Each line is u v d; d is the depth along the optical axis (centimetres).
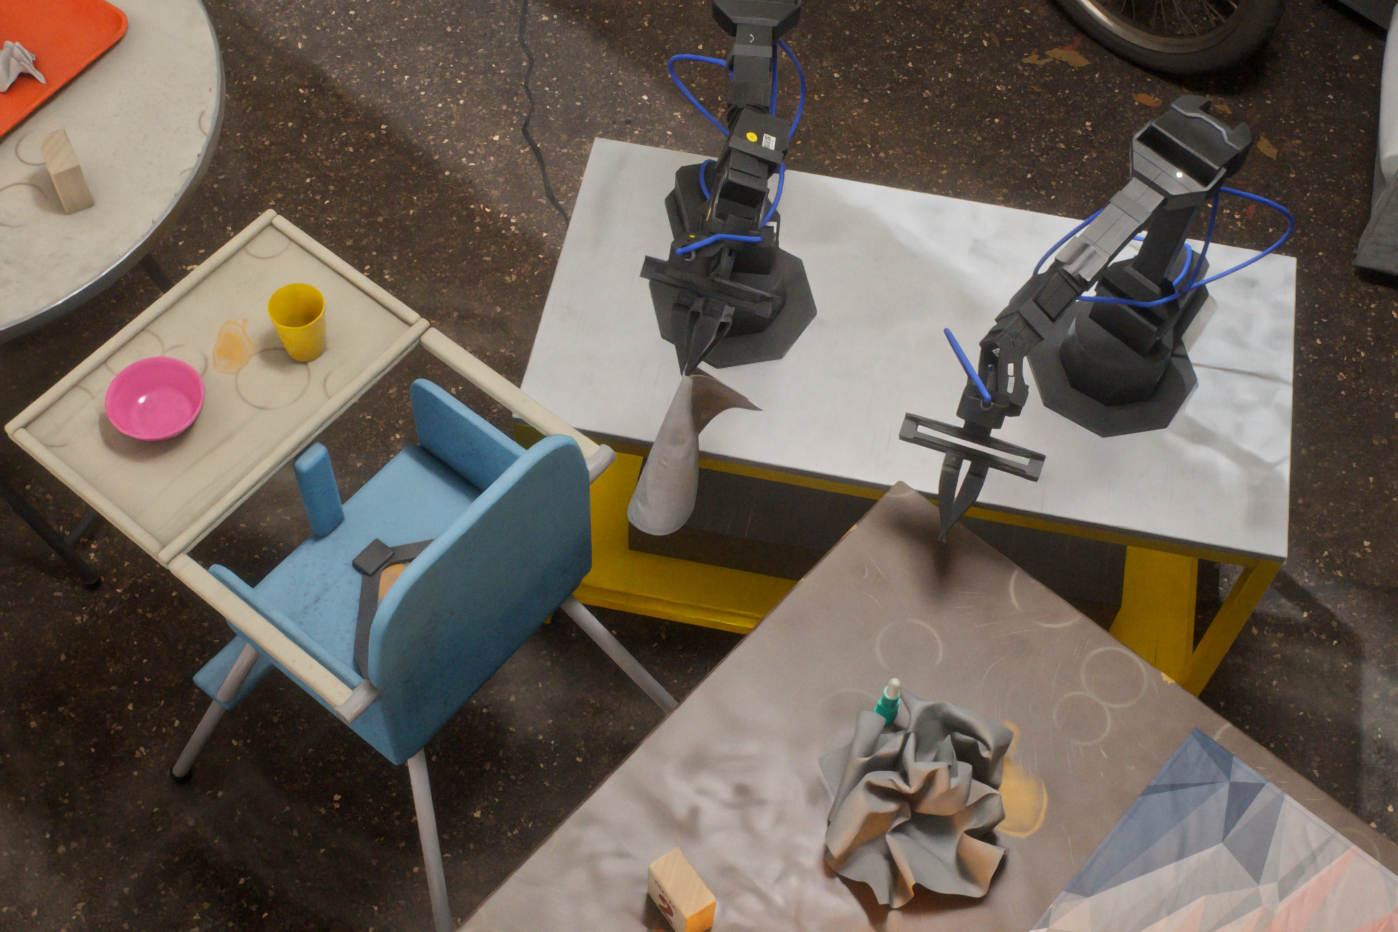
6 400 298.2
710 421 230.1
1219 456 229.7
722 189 197.2
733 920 181.5
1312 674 279.4
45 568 282.4
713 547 264.4
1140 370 226.2
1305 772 271.0
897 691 187.7
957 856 185.4
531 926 180.5
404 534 224.9
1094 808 188.8
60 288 219.3
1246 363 237.3
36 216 225.0
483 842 261.7
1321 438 302.2
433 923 255.2
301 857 259.6
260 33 342.4
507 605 208.6
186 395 211.0
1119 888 184.2
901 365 235.4
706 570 268.7
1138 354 227.4
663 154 252.7
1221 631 240.4
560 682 275.1
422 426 227.5
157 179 228.6
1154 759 191.8
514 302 311.7
